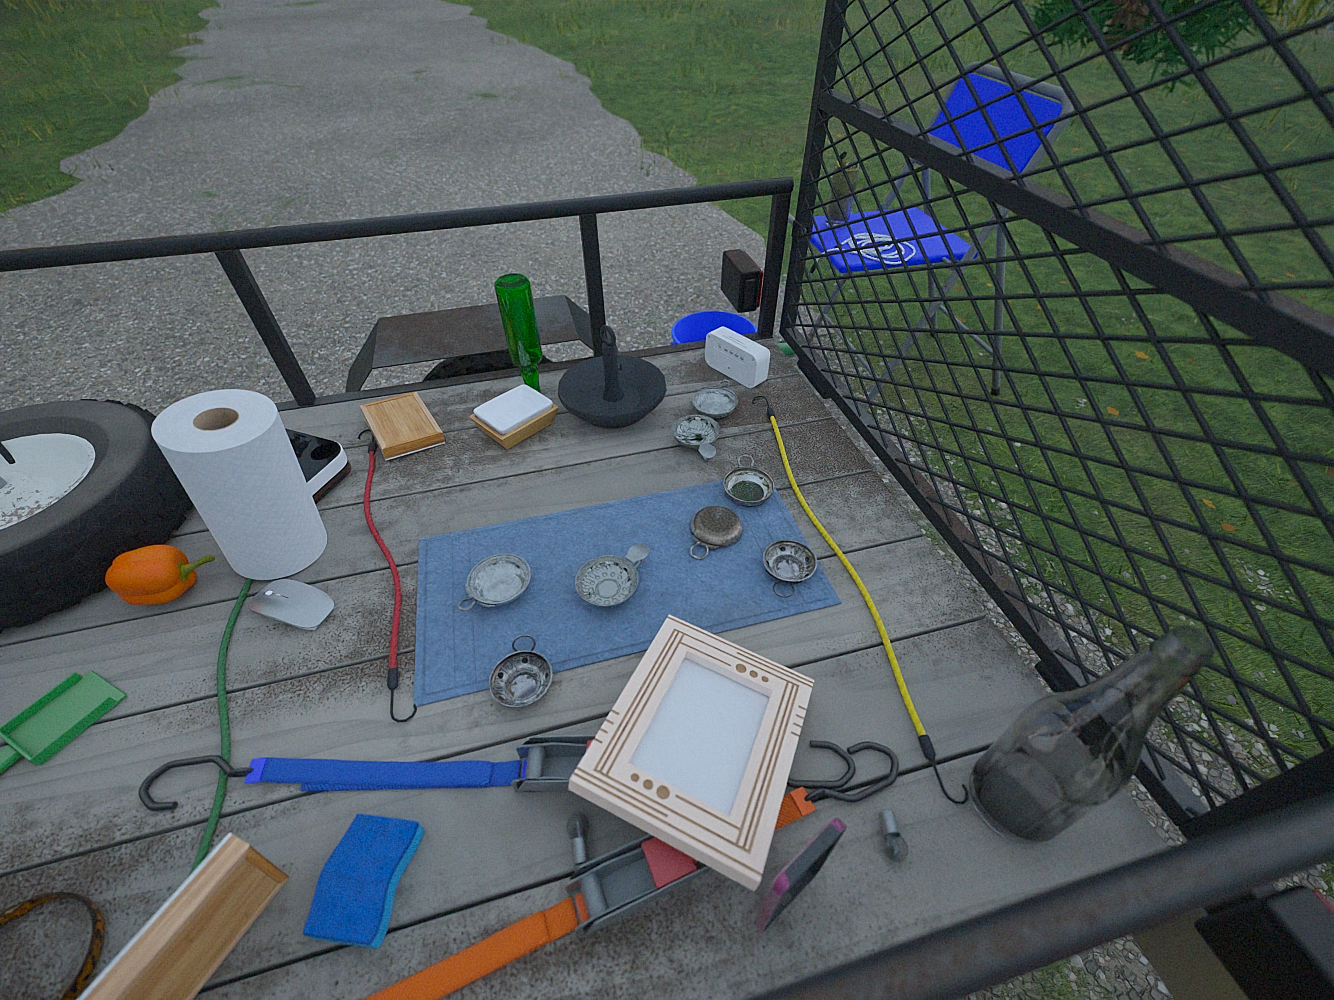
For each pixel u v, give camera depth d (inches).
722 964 21.03
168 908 18.88
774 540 34.73
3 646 30.35
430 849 23.64
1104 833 23.91
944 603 31.68
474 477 38.92
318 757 26.22
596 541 34.78
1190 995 21.81
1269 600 19.06
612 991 20.54
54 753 26.38
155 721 27.46
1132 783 41.46
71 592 31.01
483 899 22.58
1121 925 11.68
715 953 21.25
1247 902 18.51
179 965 19.26
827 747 26.11
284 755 26.30
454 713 27.57
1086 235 22.51
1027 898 12.16
